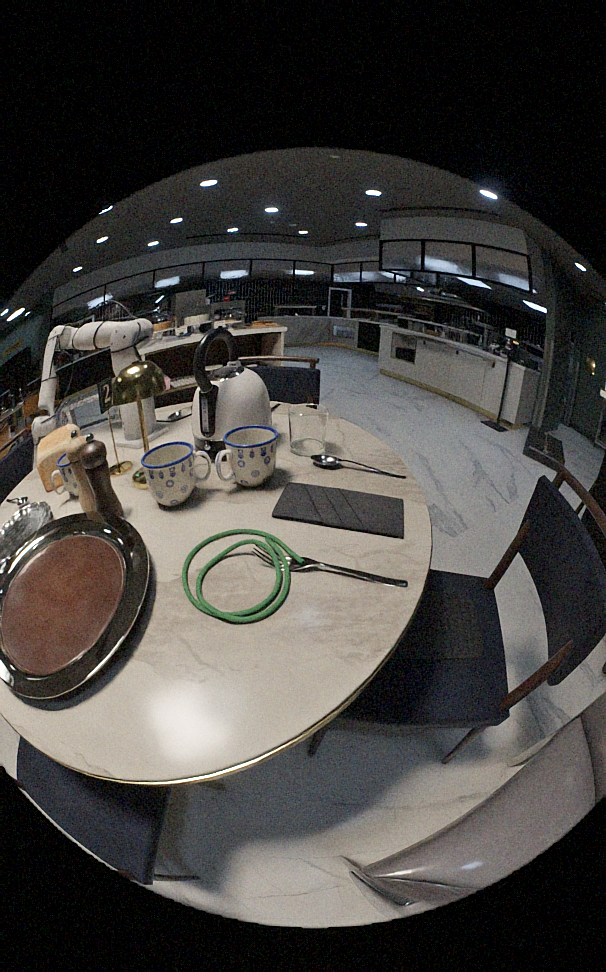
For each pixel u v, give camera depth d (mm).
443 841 326
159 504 530
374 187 1676
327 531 489
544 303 3181
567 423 4551
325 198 2295
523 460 2693
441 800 686
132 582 359
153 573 407
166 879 235
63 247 957
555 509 539
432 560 1559
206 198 1779
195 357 498
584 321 2983
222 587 397
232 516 509
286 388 1255
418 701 551
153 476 468
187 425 825
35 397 2142
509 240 1719
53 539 419
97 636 309
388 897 138
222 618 361
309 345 7856
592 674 945
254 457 522
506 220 1321
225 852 525
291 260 5860
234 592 393
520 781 404
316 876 474
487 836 281
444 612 719
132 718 248
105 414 3501
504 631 1216
